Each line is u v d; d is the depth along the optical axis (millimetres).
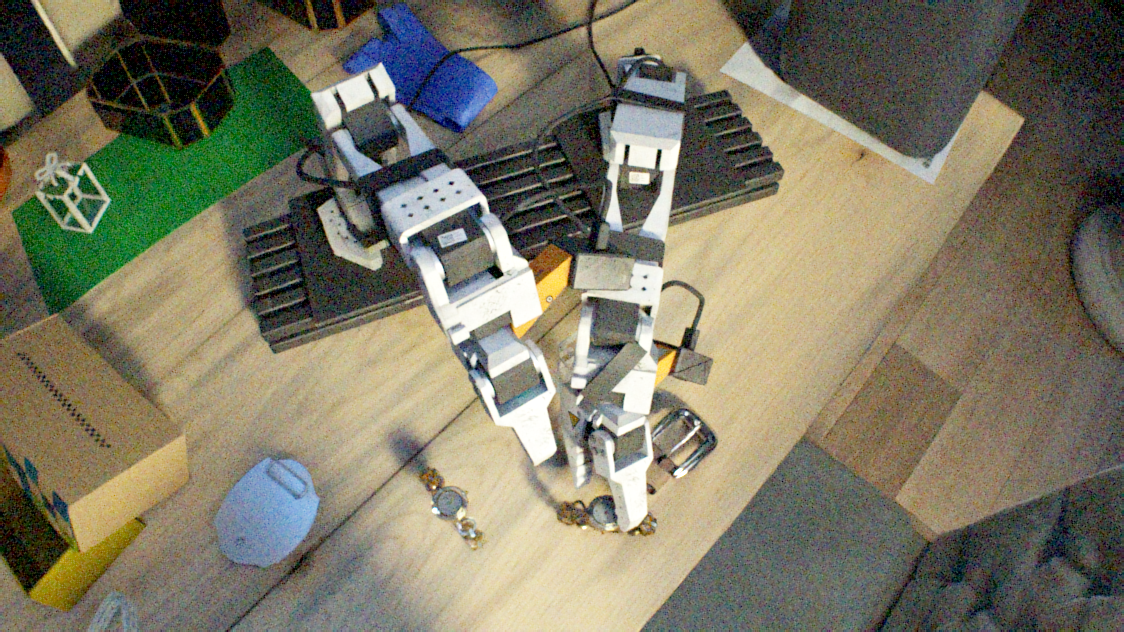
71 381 601
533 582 606
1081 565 591
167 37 854
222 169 824
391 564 611
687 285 587
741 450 666
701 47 934
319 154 627
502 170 771
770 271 762
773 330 728
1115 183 1878
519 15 961
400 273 700
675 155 557
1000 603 665
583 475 614
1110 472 621
